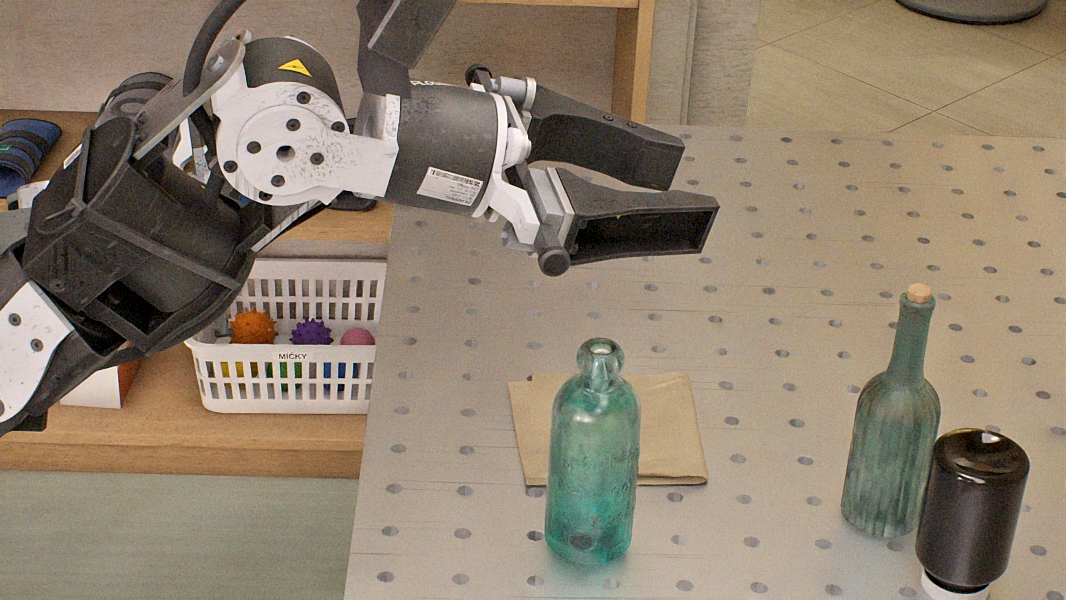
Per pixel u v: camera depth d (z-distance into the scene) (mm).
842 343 1587
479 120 804
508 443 1442
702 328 1598
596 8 2690
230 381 2678
